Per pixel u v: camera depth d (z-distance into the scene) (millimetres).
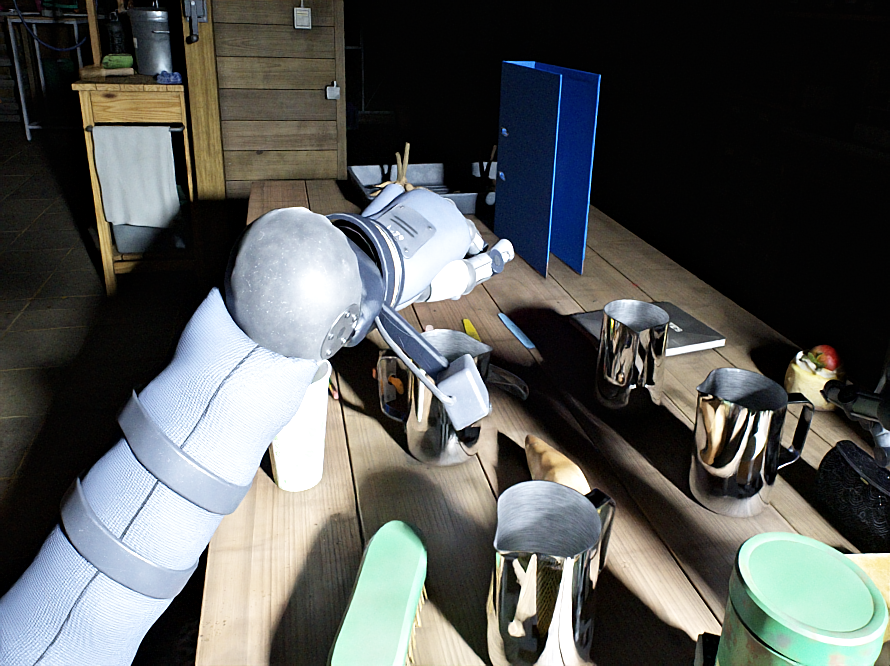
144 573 332
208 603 594
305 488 734
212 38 2935
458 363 375
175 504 332
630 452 819
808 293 3122
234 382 332
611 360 866
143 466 327
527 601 501
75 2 6342
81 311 3214
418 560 572
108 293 3338
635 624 592
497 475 770
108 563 325
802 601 408
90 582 324
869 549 680
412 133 7645
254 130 3180
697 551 674
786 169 2793
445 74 6891
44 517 1976
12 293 3362
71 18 6170
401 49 7920
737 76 3680
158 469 325
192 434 331
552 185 1256
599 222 1672
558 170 1396
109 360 2809
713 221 3558
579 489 662
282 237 339
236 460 342
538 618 501
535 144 1314
